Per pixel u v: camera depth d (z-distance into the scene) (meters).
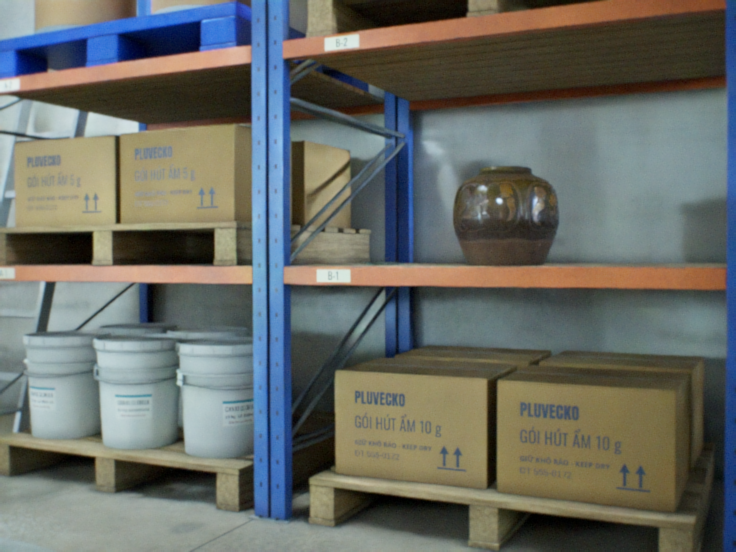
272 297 2.587
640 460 2.220
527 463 2.354
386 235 3.520
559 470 2.315
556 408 2.316
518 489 2.367
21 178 3.153
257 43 2.594
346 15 2.599
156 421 2.972
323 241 3.194
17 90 3.026
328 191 3.307
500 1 2.326
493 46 2.555
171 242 3.173
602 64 2.796
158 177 2.877
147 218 2.900
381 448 2.548
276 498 2.593
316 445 3.149
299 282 2.546
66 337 3.085
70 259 3.390
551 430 2.323
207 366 2.800
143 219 2.908
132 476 2.978
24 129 4.041
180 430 3.322
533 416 2.345
